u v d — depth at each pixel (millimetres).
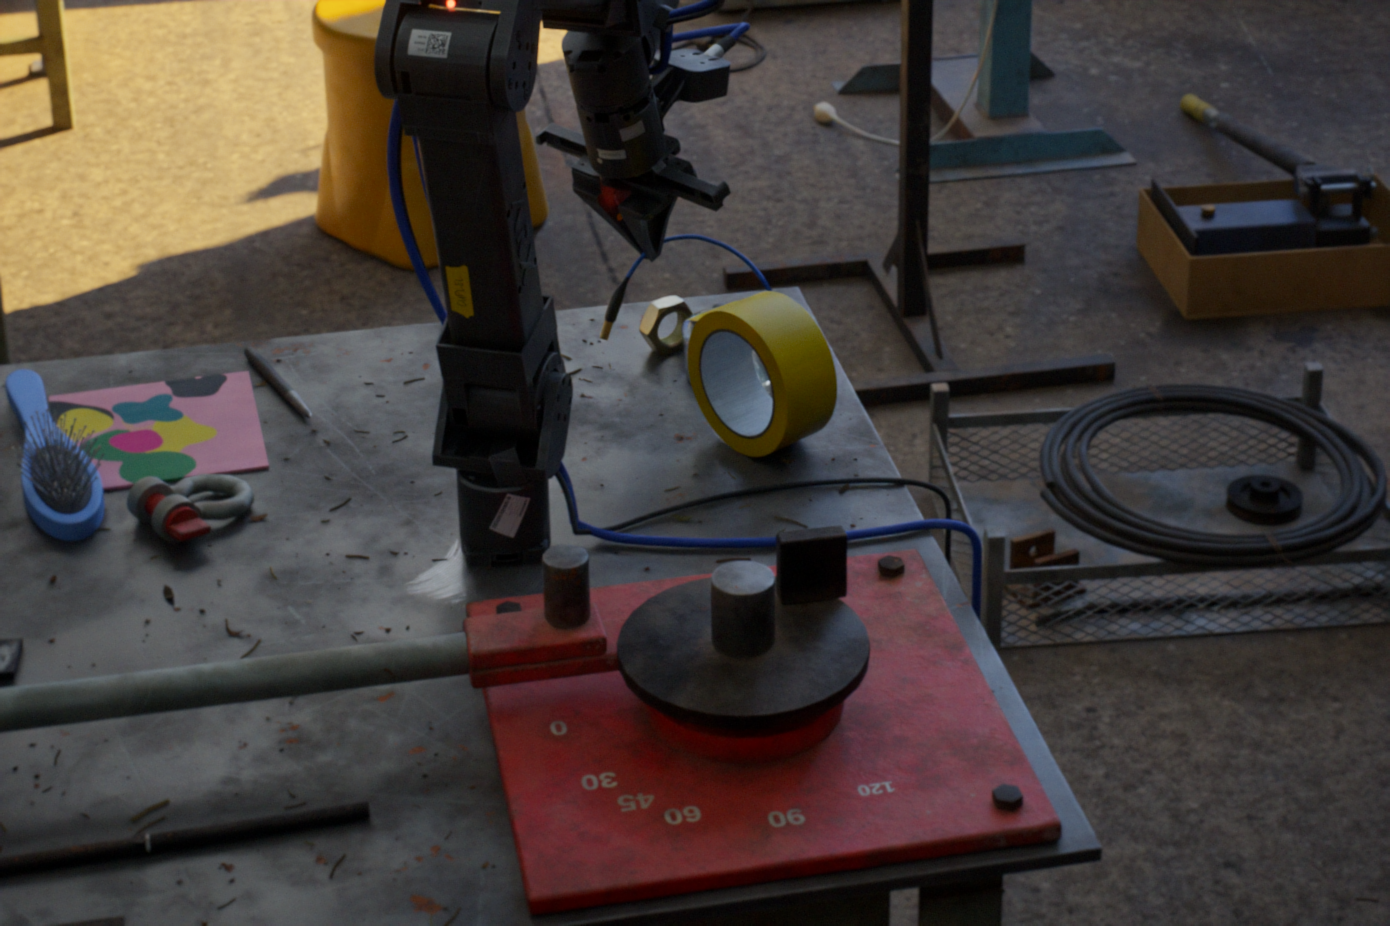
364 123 4171
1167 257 4109
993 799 1457
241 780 1503
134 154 4690
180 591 1692
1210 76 5009
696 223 4386
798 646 1527
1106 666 3153
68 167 4636
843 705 1542
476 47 1540
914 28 3804
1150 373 3865
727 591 1502
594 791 1471
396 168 1685
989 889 1495
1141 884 2773
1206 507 3494
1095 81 4990
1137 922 2716
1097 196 4477
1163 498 3517
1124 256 4249
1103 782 2939
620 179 1896
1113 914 2728
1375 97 4899
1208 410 3514
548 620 1546
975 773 1484
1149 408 3506
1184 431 3698
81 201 4494
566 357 1996
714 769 1489
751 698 1478
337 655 1521
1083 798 2912
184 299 4128
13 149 4717
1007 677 1593
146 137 4765
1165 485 3549
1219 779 2942
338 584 1699
